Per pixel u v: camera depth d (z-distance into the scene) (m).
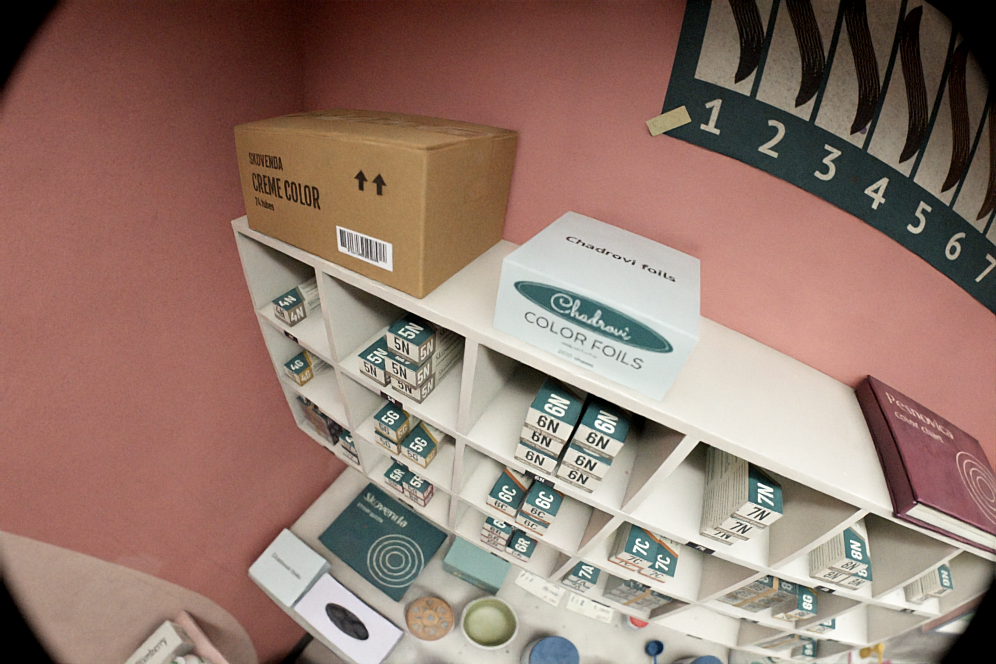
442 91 0.359
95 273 0.270
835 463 0.211
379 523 0.841
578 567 0.479
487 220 0.361
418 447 0.486
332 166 0.268
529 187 0.380
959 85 0.104
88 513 0.295
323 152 0.264
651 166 0.309
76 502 0.275
